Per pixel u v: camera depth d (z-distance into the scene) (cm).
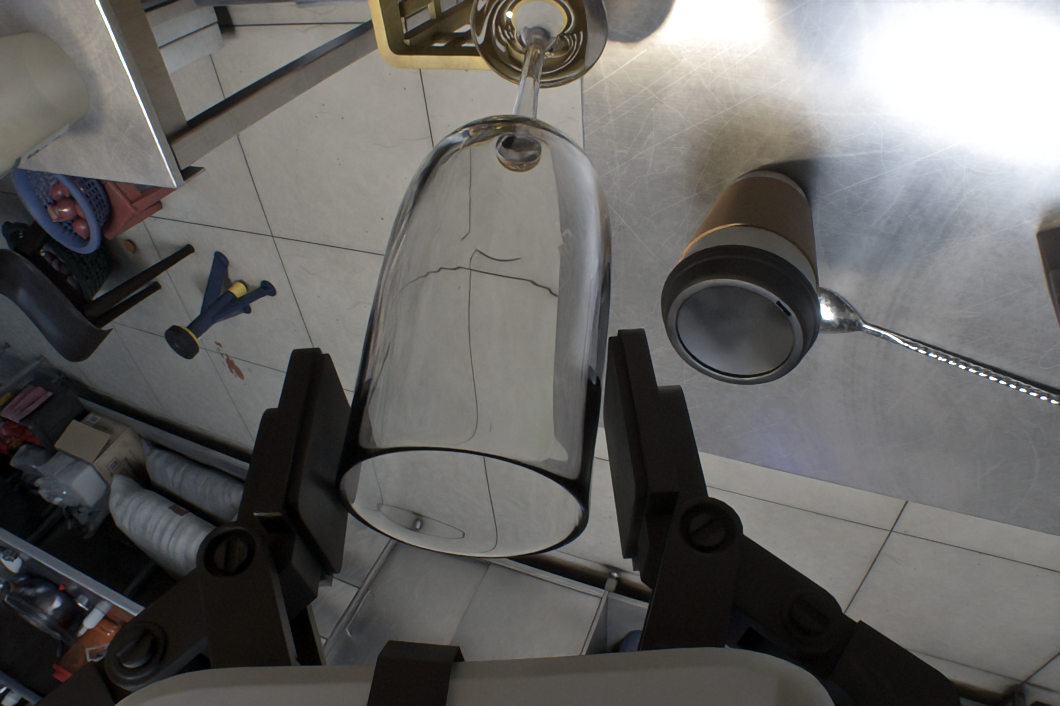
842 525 172.2
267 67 146.7
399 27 72.9
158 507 272.5
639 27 30.1
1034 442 35.8
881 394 38.1
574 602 223.2
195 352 186.7
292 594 11.6
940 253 31.2
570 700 7.7
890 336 35.0
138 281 190.1
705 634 9.6
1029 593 161.1
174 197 192.2
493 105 131.9
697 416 45.4
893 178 29.9
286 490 11.2
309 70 72.6
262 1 86.7
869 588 185.4
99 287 227.2
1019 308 31.2
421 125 141.7
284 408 12.4
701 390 43.7
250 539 11.0
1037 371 32.9
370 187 159.2
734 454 46.4
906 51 26.1
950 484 40.4
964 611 175.8
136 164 59.5
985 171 27.9
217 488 274.4
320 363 13.3
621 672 7.9
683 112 32.0
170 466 284.3
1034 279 30.0
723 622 9.7
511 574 233.2
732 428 44.9
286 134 158.2
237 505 272.5
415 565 240.5
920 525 160.8
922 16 25.0
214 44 134.3
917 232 31.0
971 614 175.5
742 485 177.3
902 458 40.6
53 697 9.7
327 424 13.2
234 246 196.0
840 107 28.8
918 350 34.7
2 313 313.2
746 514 184.6
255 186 175.1
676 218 36.2
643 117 33.0
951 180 28.8
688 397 44.6
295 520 11.3
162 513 271.0
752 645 11.1
